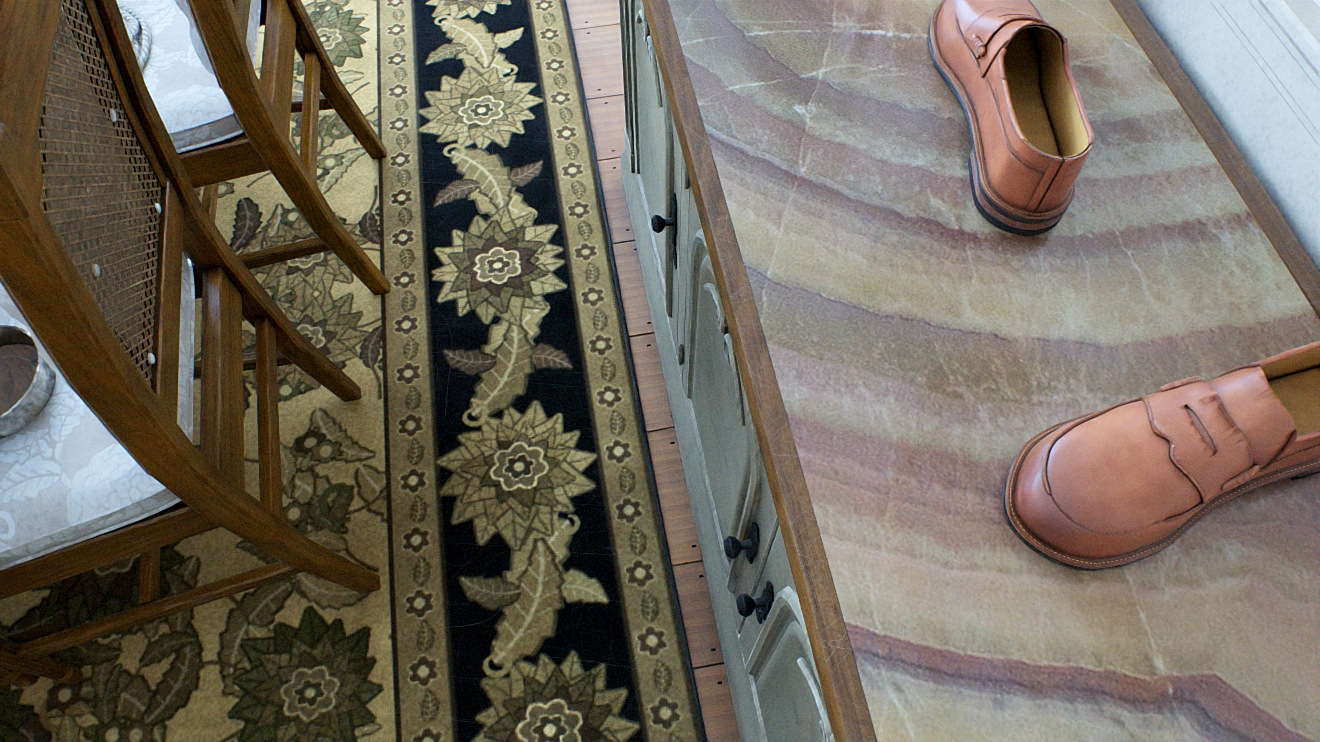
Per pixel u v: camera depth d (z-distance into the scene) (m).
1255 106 0.742
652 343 1.557
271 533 1.057
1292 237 0.693
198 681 1.270
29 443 0.930
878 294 0.670
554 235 1.670
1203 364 0.634
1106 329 0.651
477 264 1.640
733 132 0.756
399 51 1.939
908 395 0.626
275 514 1.075
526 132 1.805
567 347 1.546
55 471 0.916
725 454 1.038
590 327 1.566
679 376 1.412
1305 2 0.660
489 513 1.395
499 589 1.334
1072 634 0.540
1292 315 0.654
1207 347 0.641
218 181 1.287
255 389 1.515
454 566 1.353
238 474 1.034
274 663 1.282
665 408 1.492
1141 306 0.660
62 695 1.260
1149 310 0.658
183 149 1.223
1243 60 0.746
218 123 1.211
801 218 0.708
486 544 1.370
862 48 0.807
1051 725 0.513
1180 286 0.669
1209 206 0.708
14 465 0.920
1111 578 0.557
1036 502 0.547
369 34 1.970
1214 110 0.792
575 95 1.857
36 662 1.167
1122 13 0.831
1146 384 0.627
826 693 0.532
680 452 1.445
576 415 1.480
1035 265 0.681
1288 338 0.644
